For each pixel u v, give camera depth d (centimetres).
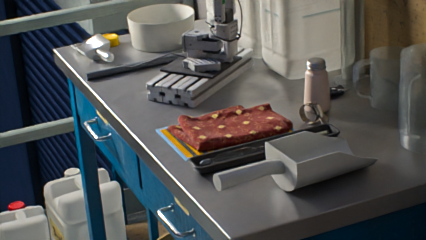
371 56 217.6
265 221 160.0
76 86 233.2
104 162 504.3
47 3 548.5
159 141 192.0
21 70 664.6
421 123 191.5
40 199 703.9
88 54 237.0
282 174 168.4
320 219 161.8
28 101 672.7
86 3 319.3
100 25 323.0
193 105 206.3
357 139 186.7
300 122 195.9
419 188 168.5
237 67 222.3
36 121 661.0
